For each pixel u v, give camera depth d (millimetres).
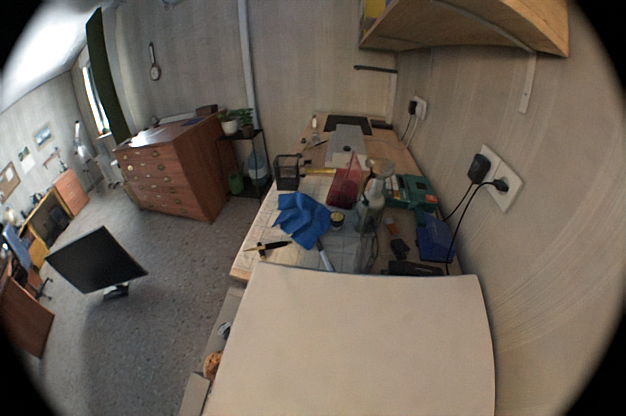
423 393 101
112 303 826
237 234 1447
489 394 66
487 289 272
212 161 1457
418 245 451
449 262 397
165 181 1200
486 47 227
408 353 141
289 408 106
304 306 194
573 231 81
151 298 953
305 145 929
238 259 441
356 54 1072
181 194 1303
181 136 1045
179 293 1024
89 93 1340
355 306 191
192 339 800
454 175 485
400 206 554
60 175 1310
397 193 557
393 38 521
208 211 1472
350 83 1229
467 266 370
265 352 153
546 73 89
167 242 1359
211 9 871
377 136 1026
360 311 186
